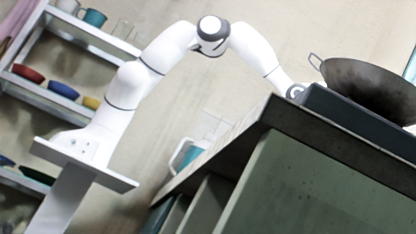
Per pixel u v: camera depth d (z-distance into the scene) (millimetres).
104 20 3352
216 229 1678
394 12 4010
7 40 3335
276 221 1671
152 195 3487
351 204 1741
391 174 1791
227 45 3062
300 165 1714
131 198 3453
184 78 3636
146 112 3544
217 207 2320
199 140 3603
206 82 3671
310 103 1823
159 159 3527
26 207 3298
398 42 3616
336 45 3954
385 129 1883
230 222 1634
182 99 3615
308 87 1841
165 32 2999
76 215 3360
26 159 3331
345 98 1864
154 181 3501
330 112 1838
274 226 1667
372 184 1768
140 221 3449
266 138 1699
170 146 3555
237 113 3698
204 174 2413
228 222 1633
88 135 2808
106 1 3573
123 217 3426
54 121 3398
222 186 2337
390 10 4108
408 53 3358
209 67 3689
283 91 3122
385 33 3955
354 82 1964
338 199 1732
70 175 2768
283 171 1697
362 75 1947
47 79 3420
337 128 1765
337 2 4002
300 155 1718
